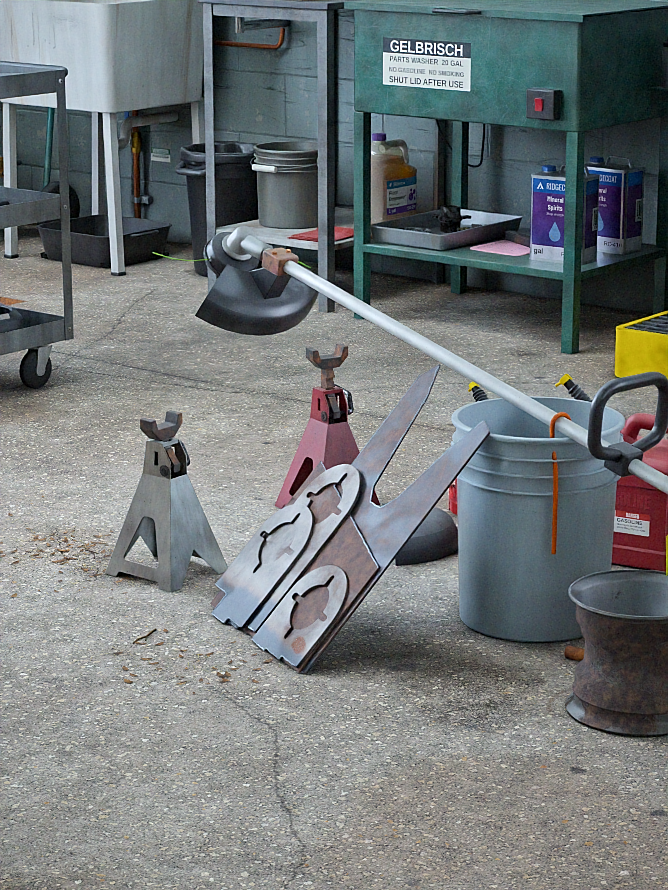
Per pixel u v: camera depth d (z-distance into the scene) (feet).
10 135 23.569
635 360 18.392
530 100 18.971
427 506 12.050
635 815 10.192
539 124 19.100
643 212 20.907
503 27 19.129
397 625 12.677
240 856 9.787
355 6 20.037
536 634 12.374
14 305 21.507
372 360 19.187
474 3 19.849
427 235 20.294
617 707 11.114
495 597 12.393
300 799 10.370
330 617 11.994
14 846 9.889
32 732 11.158
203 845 9.895
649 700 11.073
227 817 10.179
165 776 10.628
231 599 12.783
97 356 19.356
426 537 13.794
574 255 19.161
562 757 10.841
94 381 18.455
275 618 12.373
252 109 23.756
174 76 23.107
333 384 14.621
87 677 11.894
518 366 18.956
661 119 20.131
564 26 18.733
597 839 9.947
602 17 18.868
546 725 11.235
